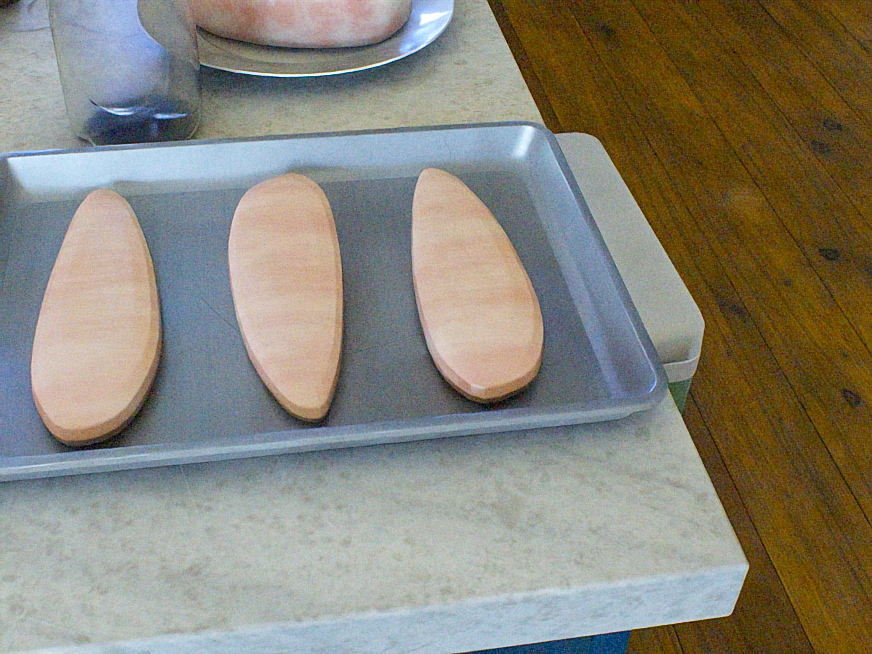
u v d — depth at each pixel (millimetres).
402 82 769
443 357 539
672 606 481
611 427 530
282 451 499
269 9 755
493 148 688
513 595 457
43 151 644
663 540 480
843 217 2276
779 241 2205
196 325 570
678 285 1479
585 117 2532
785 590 1577
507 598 457
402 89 762
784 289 2091
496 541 477
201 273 602
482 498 494
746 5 3014
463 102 752
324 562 465
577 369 556
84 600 446
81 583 452
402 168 680
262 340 541
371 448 514
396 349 562
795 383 1899
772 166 2410
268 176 668
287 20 758
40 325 543
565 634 481
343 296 576
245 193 659
